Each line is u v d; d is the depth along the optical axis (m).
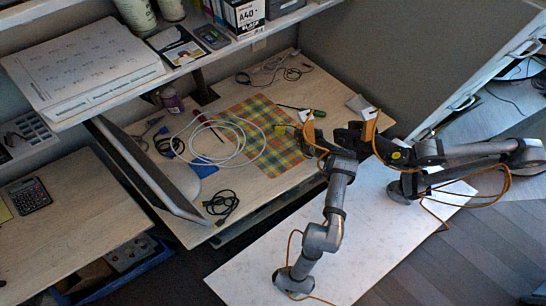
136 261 1.575
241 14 0.738
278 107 1.219
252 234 1.725
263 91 1.256
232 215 1.030
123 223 1.019
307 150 0.951
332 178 0.733
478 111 2.081
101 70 0.697
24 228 1.014
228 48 0.805
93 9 0.766
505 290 1.594
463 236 1.716
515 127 1.735
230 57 1.220
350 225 1.117
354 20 1.032
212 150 1.138
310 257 0.726
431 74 0.953
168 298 1.584
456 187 1.180
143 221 1.022
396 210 1.141
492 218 1.760
